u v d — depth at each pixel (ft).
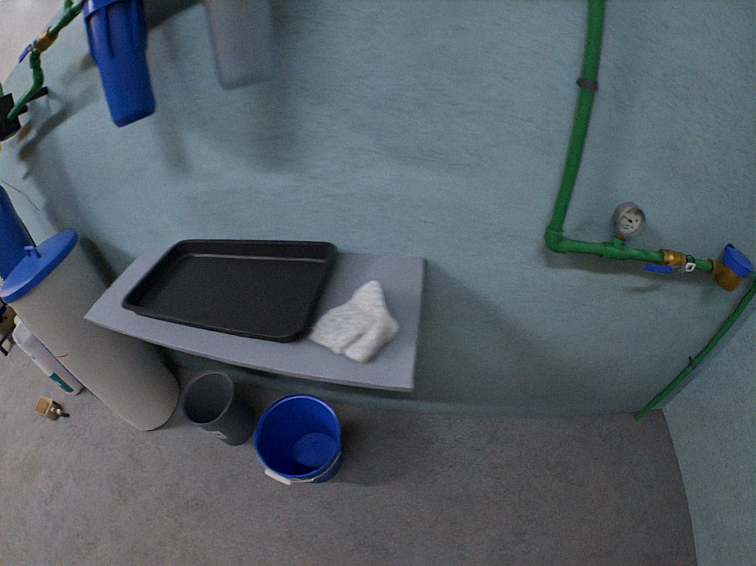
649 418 3.088
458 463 3.071
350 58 1.246
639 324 2.133
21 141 1.498
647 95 1.048
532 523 2.413
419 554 2.293
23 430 2.426
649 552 1.740
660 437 2.828
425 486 2.884
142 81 1.075
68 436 2.708
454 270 2.056
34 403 2.924
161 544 2.013
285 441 3.092
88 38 0.719
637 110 1.123
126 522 2.073
